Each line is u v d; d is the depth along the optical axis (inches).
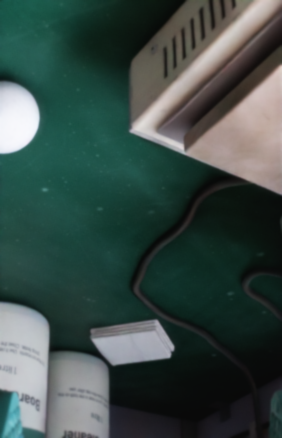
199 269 27.11
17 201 23.78
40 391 27.73
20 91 19.06
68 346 31.70
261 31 15.15
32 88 19.92
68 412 30.39
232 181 21.98
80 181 23.06
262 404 34.82
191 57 16.20
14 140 19.03
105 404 31.74
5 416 7.01
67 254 26.20
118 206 24.09
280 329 30.87
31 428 26.62
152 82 17.36
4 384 26.81
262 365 33.55
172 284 27.89
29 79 19.66
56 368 31.35
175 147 18.27
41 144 21.69
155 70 17.41
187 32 16.68
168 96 16.79
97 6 17.82
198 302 28.97
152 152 22.07
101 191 23.47
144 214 24.45
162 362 33.06
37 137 21.45
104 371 32.40
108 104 20.47
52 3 17.71
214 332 30.94
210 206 24.18
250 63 15.79
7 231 25.05
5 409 7.10
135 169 22.66
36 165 22.42
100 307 29.13
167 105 17.01
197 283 27.87
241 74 16.04
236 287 28.15
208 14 16.14
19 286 27.82
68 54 19.01
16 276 27.27
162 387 35.19
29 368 27.63
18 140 19.09
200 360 32.98
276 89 15.32
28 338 28.16
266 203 24.11
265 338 31.47
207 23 16.06
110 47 18.86
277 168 17.31
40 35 18.49
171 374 34.06
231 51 15.76
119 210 24.26
